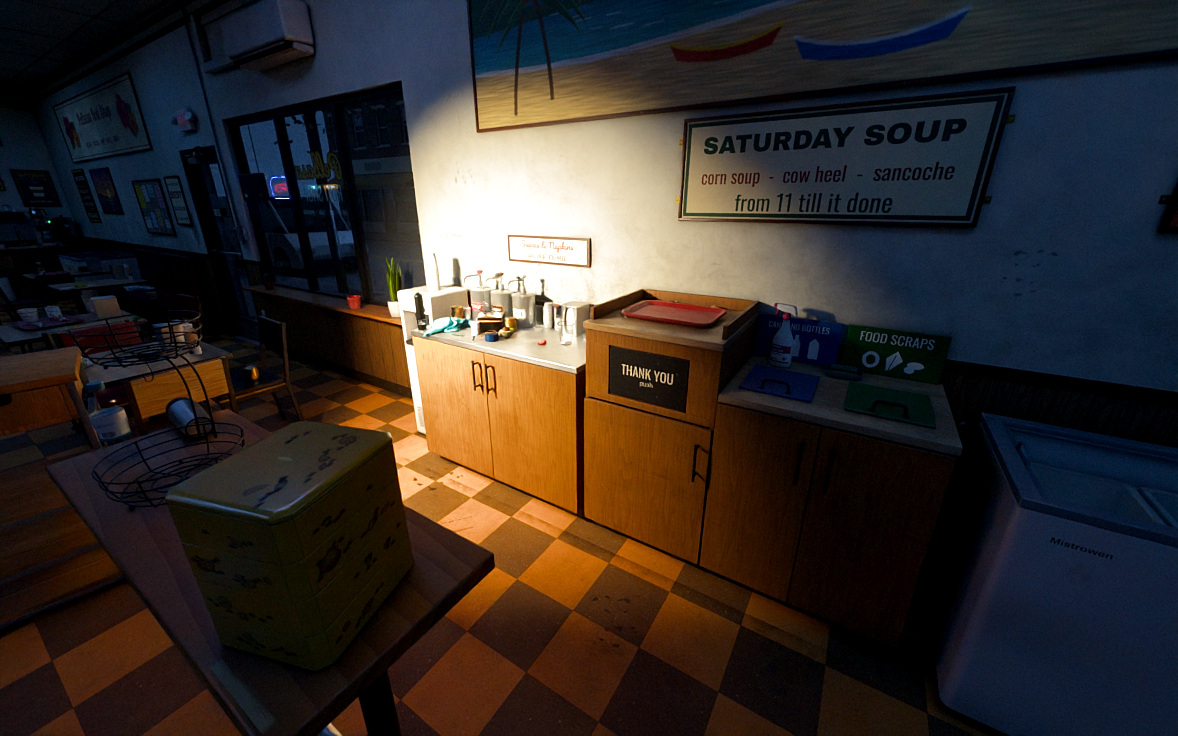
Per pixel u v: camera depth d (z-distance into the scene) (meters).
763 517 1.719
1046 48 1.370
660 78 1.995
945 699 1.456
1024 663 1.297
